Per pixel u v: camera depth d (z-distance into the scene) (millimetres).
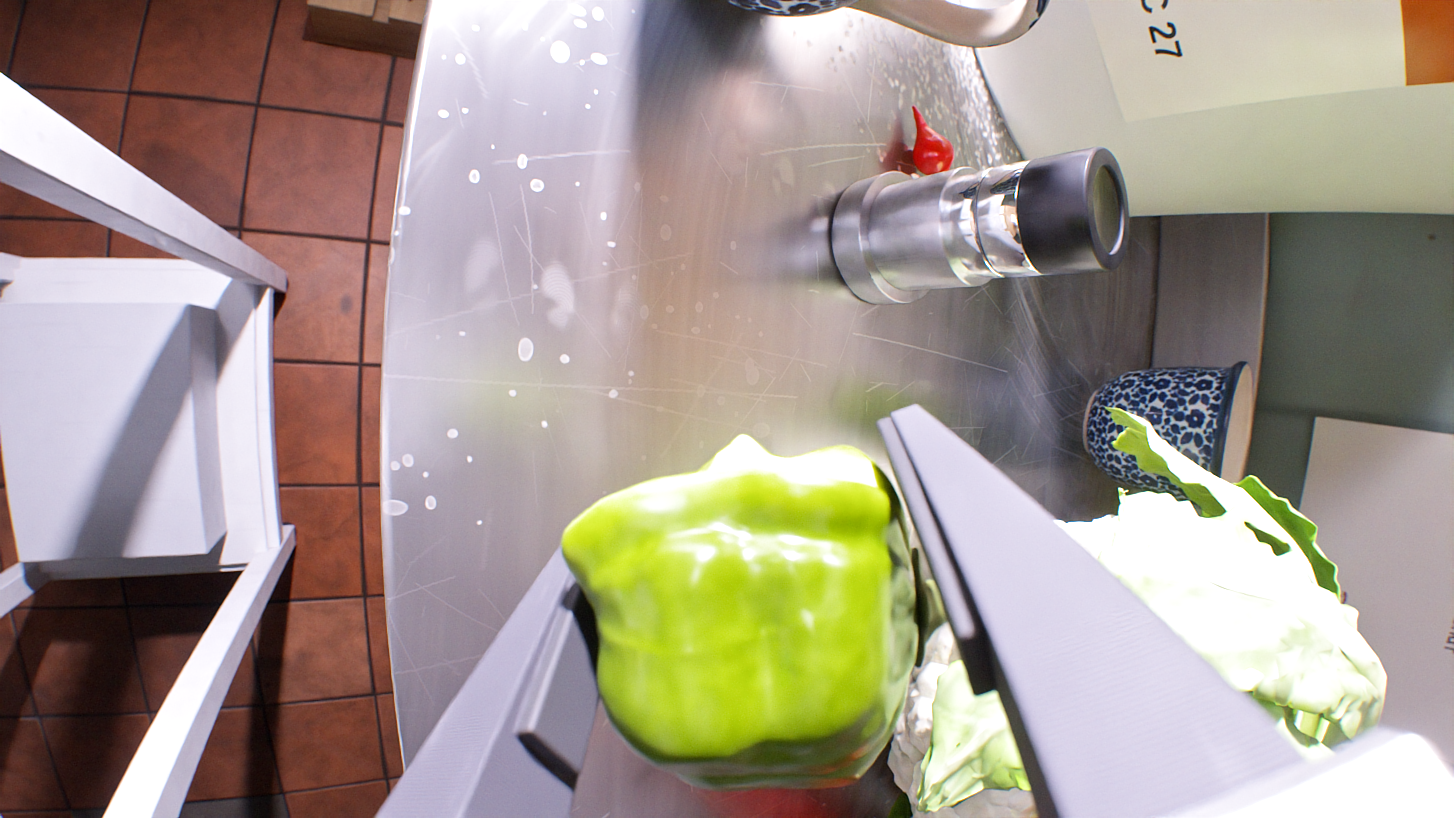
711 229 150
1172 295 345
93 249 566
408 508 119
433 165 110
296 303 748
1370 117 110
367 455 843
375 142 767
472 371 123
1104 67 166
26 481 413
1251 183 167
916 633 58
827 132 166
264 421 647
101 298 499
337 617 845
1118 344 320
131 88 550
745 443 66
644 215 139
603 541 53
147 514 497
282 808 808
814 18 157
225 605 495
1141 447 195
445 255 115
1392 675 227
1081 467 310
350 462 830
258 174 682
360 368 820
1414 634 219
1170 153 177
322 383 790
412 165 108
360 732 883
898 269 162
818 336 177
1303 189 154
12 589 423
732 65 145
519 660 51
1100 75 169
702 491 55
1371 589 246
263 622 777
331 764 856
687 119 140
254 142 668
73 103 505
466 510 126
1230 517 125
